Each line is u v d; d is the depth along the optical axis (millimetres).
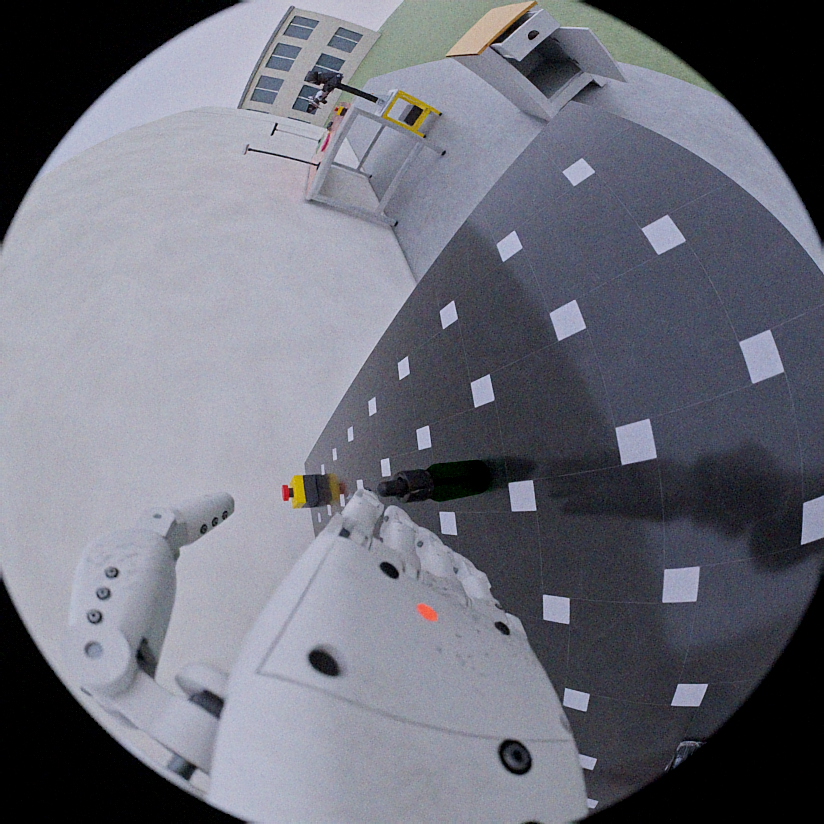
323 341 1107
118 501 448
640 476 123
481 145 1249
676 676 64
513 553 191
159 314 740
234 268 1036
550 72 599
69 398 431
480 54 483
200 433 679
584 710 103
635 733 61
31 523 216
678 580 90
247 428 772
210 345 819
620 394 136
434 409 282
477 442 232
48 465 321
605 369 145
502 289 213
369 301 1409
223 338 860
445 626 52
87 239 583
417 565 86
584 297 154
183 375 718
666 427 112
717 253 76
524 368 196
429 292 297
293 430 855
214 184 1278
